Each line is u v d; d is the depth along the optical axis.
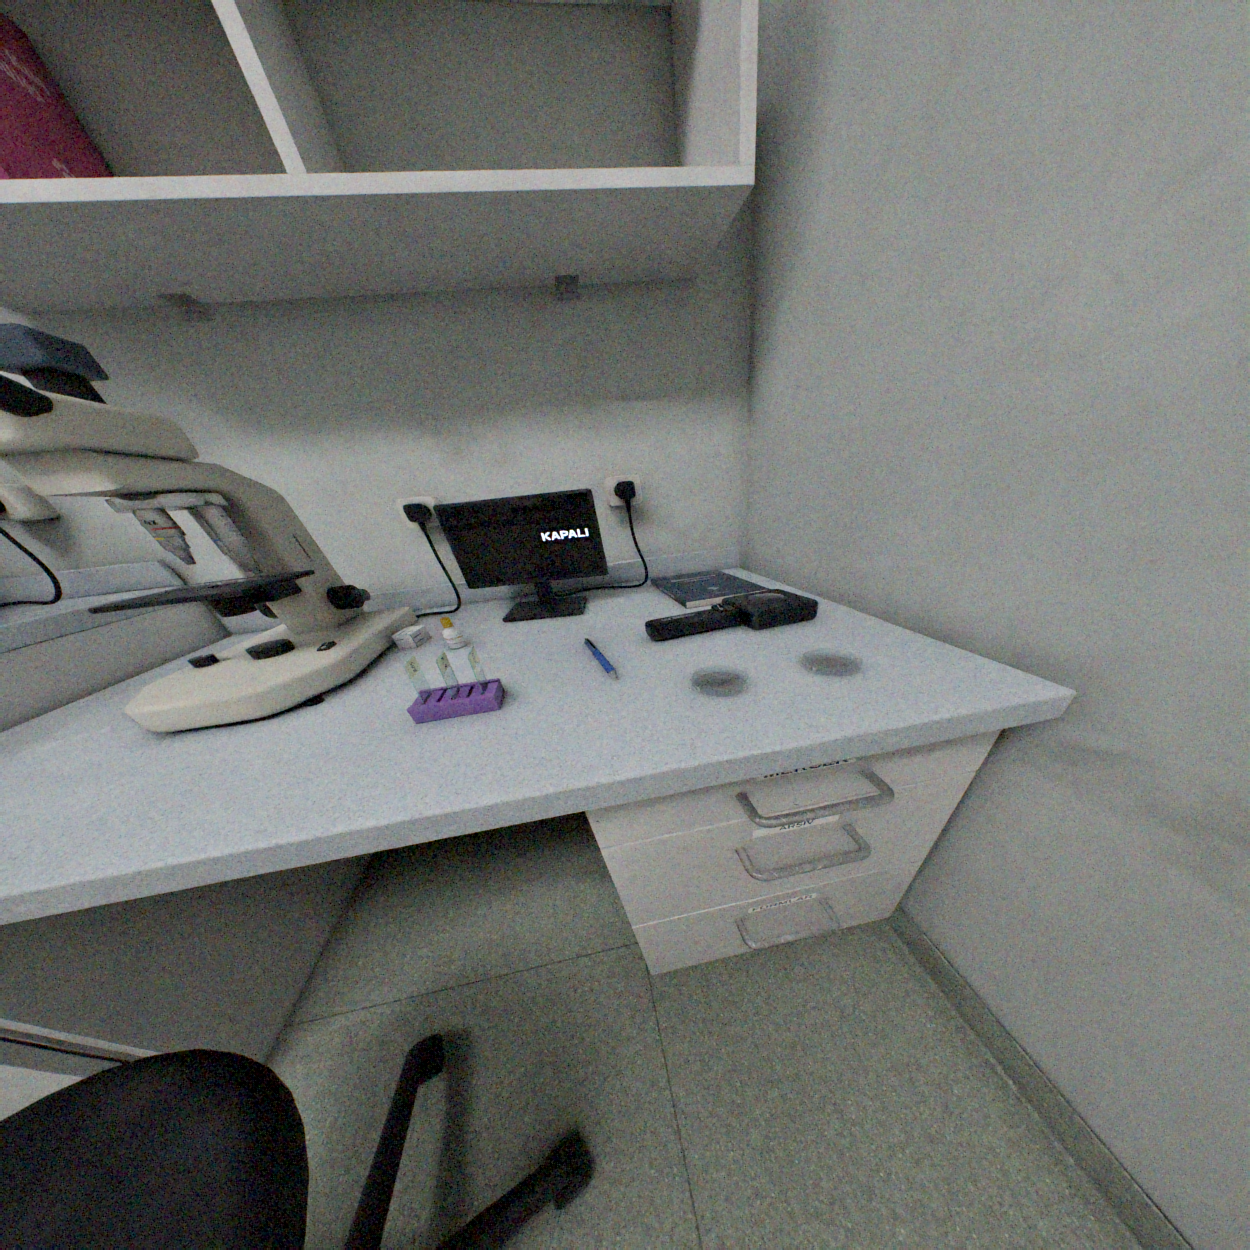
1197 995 0.300
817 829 0.412
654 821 0.349
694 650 0.451
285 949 0.674
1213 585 0.242
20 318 0.502
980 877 0.472
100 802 0.295
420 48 0.442
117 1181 0.218
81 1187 0.217
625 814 0.335
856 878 0.508
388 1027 0.622
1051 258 0.275
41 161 0.373
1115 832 0.325
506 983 0.662
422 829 0.255
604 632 0.542
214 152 0.457
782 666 0.390
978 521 0.369
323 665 0.428
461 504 0.570
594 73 0.473
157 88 0.428
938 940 0.575
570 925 0.741
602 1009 0.615
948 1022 0.560
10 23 0.378
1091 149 0.245
